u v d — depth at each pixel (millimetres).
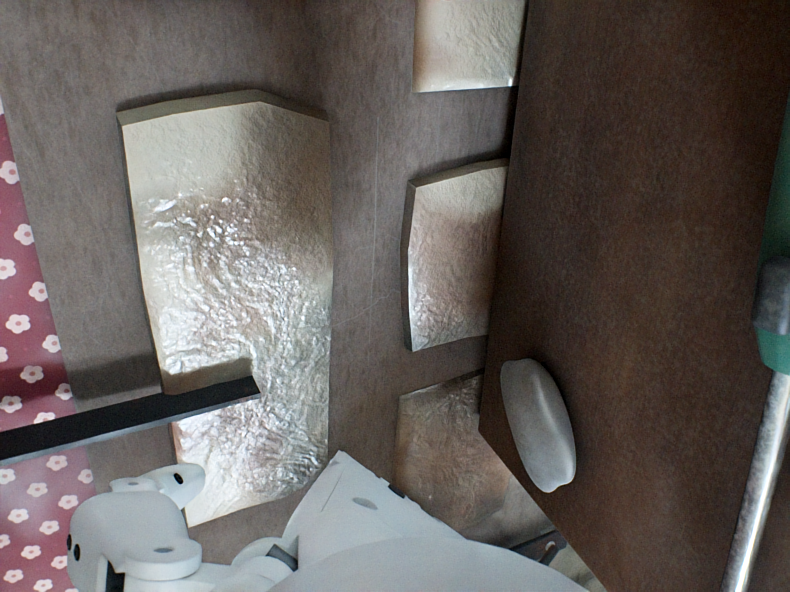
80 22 243
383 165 322
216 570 144
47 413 310
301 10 274
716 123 229
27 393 302
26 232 271
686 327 257
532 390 329
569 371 327
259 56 275
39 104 249
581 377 319
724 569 245
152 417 306
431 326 371
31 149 255
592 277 299
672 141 247
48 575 351
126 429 300
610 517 320
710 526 265
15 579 343
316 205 306
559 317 326
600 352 304
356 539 140
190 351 312
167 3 252
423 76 305
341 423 386
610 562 327
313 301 330
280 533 405
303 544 144
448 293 365
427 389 403
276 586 103
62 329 291
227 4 261
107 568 147
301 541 146
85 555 150
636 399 289
